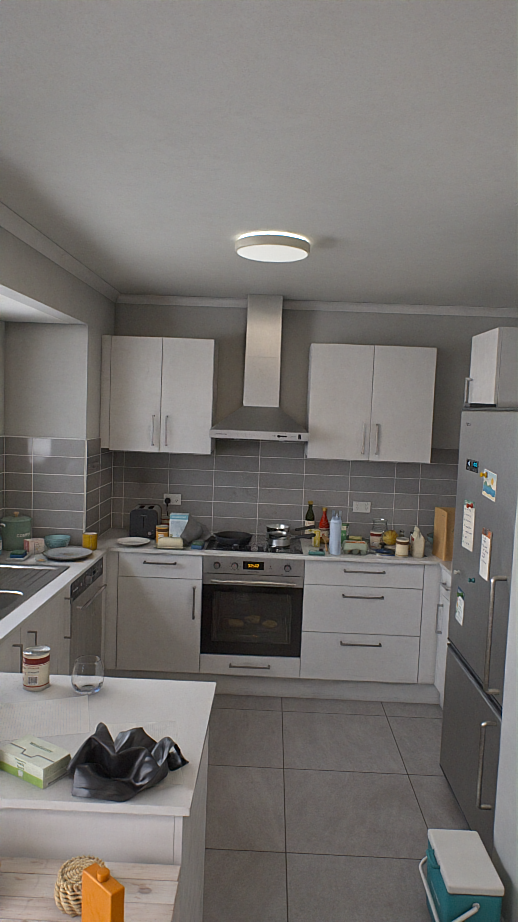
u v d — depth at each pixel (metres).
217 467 4.381
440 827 2.744
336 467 4.365
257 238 2.638
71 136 1.769
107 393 4.045
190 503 4.403
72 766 1.439
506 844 2.177
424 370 3.996
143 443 4.065
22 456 3.775
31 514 3.801
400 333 4.297
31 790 1.413
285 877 2.415
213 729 3.503
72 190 2.221
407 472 4.358
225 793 2.926
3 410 3.760
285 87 1.455
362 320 4.295
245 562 3.823
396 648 3.847
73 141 1.803
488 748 2.442
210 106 1.561
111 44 1.308
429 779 3.103
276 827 2.702
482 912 2.040
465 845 2.228
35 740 1.529
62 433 3.768
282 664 3.868
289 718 3.662
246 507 4.398
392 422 4.024
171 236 2.774
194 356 4.017
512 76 1.370
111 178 2.087
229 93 1.492
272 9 1.173
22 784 1.434
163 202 2.314
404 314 4.287
